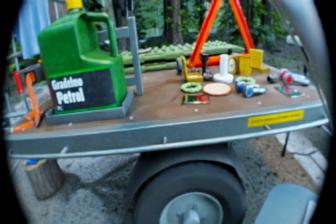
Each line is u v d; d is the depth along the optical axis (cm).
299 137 128.4
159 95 60.1
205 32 78.9
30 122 48.8
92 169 124.0
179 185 49.6
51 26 39.6
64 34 39.5
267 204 52.9
